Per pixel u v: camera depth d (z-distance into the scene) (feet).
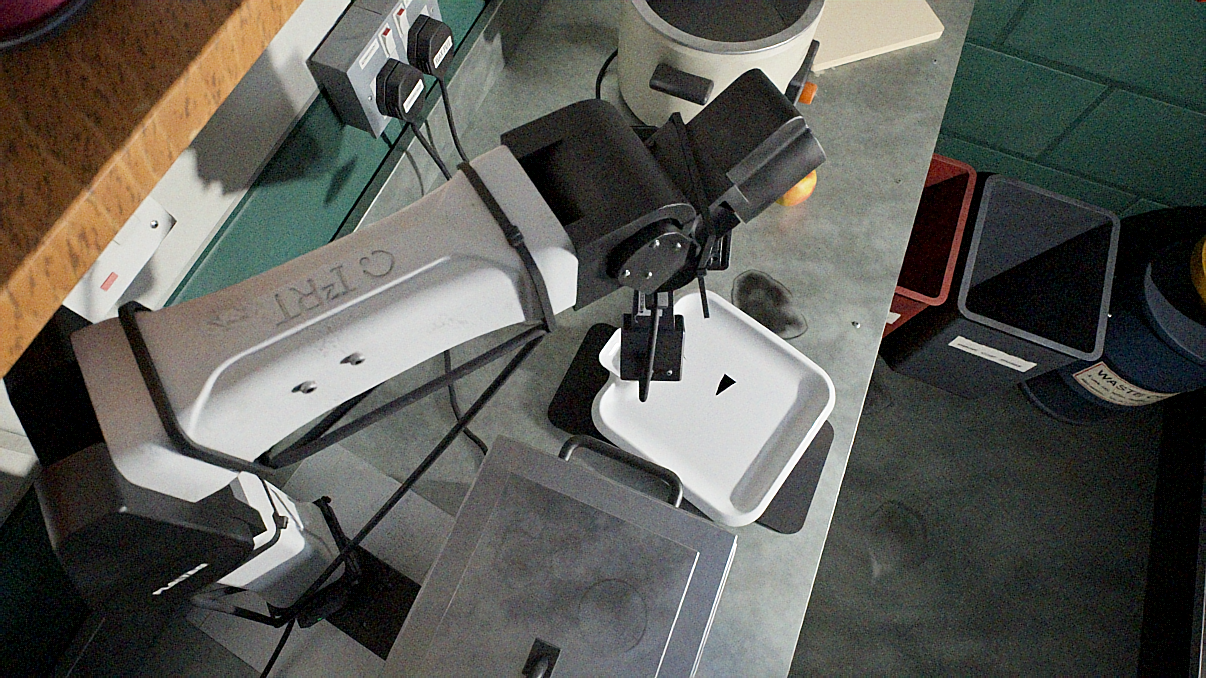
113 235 0.718
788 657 2.064
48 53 0.736
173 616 2.090
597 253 0.880
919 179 2.735
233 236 1.821
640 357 1.376
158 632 2.072
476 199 0.862
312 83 1.892
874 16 3.012
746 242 2.616
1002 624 4.838
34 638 1.685
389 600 2.033
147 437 0.716
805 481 2.258
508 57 2.937
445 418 2.338
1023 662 4.746
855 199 2.696
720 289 2.538
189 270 1.721
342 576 1.637
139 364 0.740
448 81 2.525
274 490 1.341
